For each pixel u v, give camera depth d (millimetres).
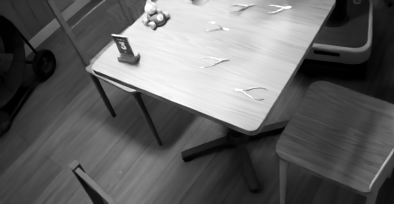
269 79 1154
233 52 1264
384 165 1027
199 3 1487
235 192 1755
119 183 1914
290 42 1242
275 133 1922
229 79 1188
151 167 1940
